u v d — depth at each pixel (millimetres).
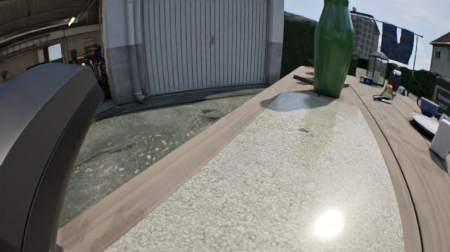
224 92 3024
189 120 1973
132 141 1542
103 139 1553
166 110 2257
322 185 142
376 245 73
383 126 256
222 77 3248
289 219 113
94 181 1017
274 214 119
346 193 128
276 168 169
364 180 138
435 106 262
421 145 180
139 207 123
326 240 91
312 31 3468
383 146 194
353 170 155
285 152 194
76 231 88
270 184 149
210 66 3070
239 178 158
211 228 110
